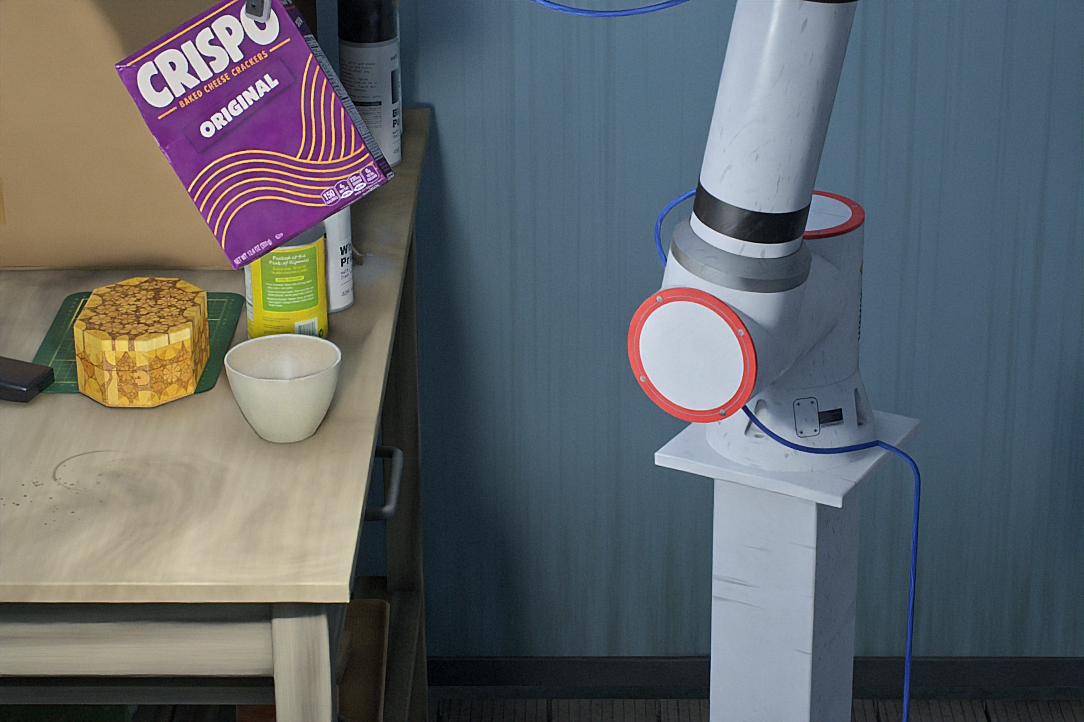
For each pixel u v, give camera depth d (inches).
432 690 146.13
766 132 82.39
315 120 93.69
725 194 83.77
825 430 91.57
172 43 93.52
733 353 84.96
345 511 86.77
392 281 105.24
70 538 85.11
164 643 84.49
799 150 82.87
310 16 121.74
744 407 89.85
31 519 86.36
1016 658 138.69
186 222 105.67
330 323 101.33
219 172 94.09
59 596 82.54
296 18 94.66
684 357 85.93
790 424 91.40
